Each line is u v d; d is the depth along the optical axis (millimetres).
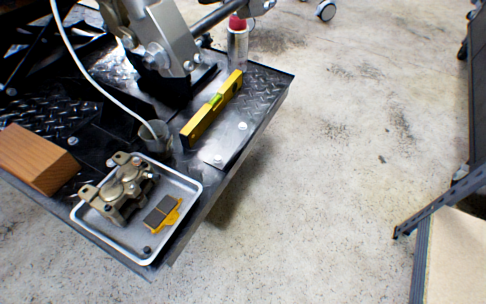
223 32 1452
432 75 1241
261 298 638
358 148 945
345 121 1031
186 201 550
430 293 485
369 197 820
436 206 586
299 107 1077
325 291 651
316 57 1315
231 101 760
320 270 681
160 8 311
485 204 814
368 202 809
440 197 586
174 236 508
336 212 785
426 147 956
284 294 644
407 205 806
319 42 1408
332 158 914
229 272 673
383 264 694
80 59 876
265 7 447
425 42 1434
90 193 468
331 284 661
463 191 512
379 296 646
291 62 1282
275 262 691
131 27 407
